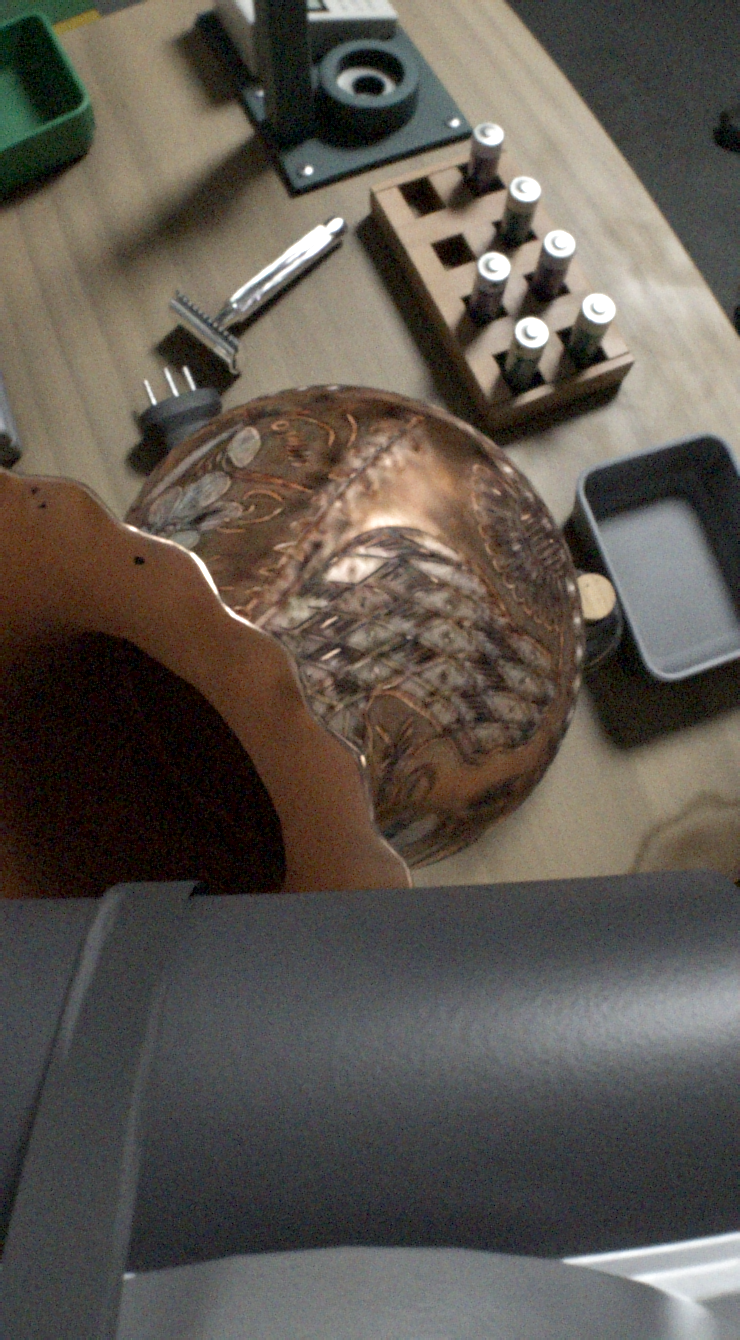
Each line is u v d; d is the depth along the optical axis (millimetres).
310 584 199
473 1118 58
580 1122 57
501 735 233
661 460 413
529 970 64
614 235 457
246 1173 57
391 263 455
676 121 1462
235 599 188
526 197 400
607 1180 56
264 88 434
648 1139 57
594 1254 56
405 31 481
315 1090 59
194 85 476
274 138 462
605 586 323
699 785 414
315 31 449
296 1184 57
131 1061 57
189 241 459
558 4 1511
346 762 109
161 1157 57
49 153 449
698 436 402
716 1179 56
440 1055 60
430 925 69
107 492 438
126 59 481
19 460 441
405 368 446
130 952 65
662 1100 58
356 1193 56
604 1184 56
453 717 219
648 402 442
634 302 451
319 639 191
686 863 408
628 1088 58
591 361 427
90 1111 53
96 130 472
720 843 409
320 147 461
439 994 63
